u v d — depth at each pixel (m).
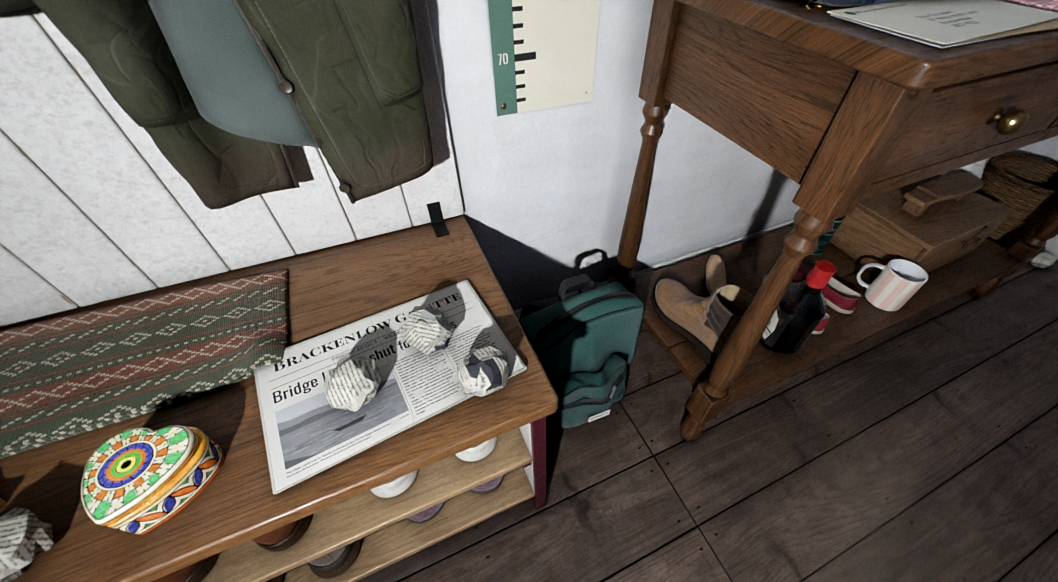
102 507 0.358
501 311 0.586
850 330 0.958
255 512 0.403
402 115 0.499
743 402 1.010
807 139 0.467
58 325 0.540
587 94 0.689
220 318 0.556
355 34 0.425
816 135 0.457
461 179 0.701
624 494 0.859
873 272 1.095
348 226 0.657
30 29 0.389
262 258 0.633
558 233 0.885
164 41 0.395
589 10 0.601
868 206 1.060
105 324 0.544
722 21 0.522
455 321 0.562
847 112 0.408
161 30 0.381
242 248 0.610
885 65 0.347
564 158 0.760
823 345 0.926
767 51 0.480
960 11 0.411
